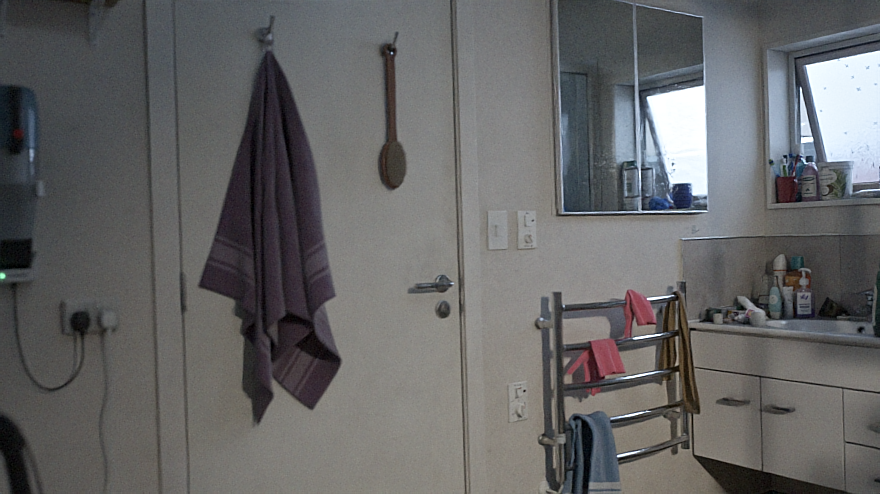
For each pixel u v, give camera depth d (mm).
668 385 2956
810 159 3169
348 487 2231
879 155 3200
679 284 2859
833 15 3026
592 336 2746
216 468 2026
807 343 2628
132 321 1913
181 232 1983
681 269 2993
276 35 2126
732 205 3173
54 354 1819
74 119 1847
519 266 2571
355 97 2254
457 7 2431
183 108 1989
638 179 2782
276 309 1958
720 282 3112
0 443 1239
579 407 2710
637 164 2826
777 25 3212
